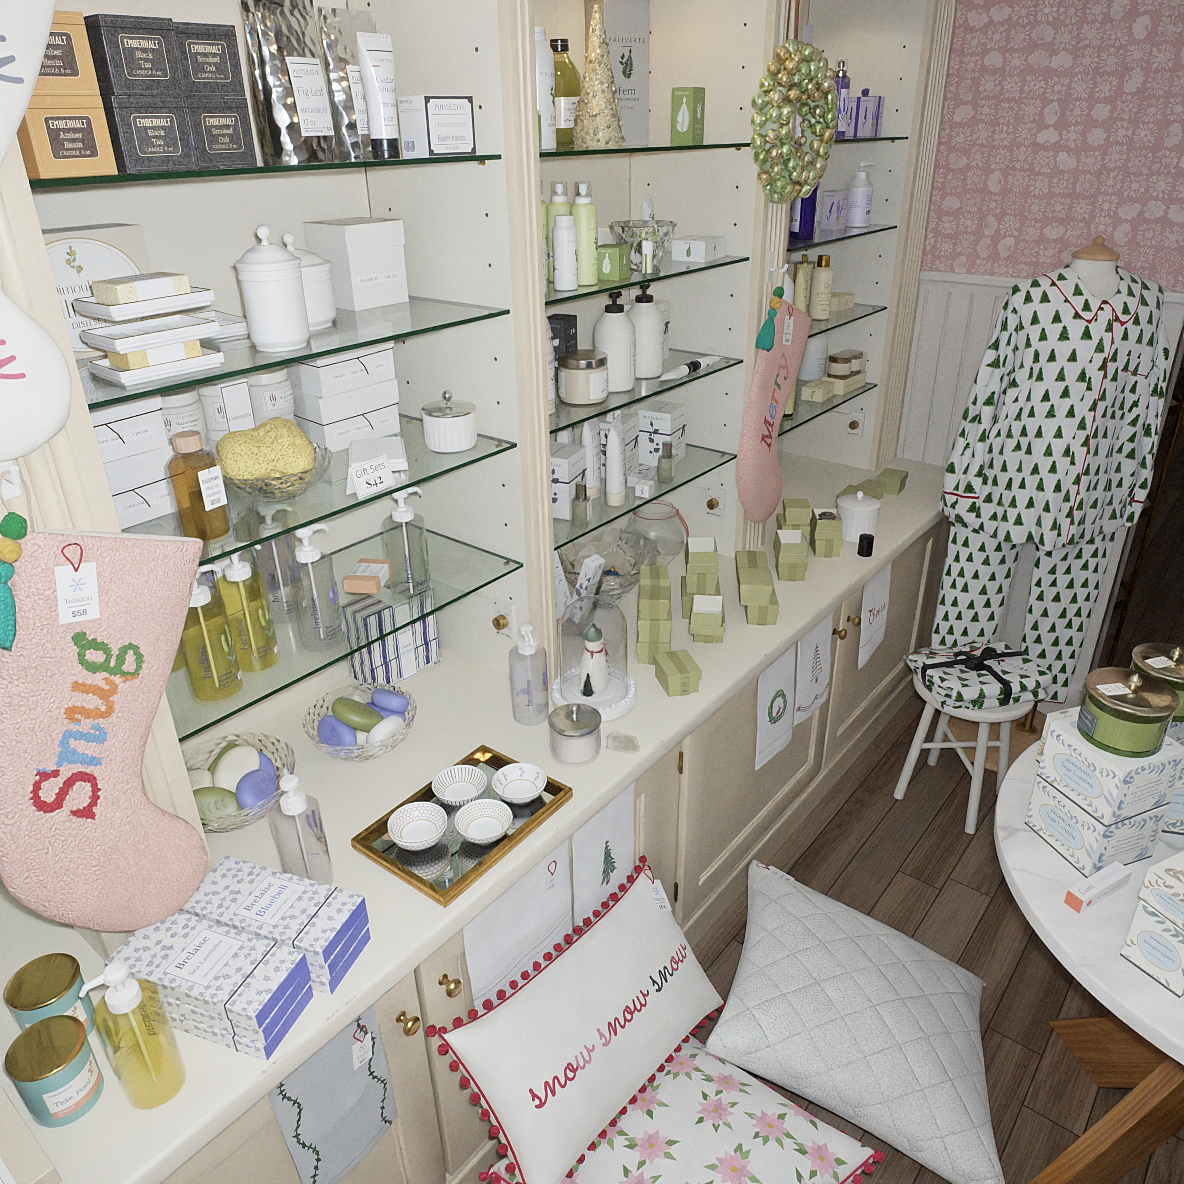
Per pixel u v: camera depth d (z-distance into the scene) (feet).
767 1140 4.518
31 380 2.773
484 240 4.523
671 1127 4.588
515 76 4.082
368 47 3.693
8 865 3.122
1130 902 4.130
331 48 3.986
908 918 6.983
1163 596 11.593
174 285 3.380
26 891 3.183
